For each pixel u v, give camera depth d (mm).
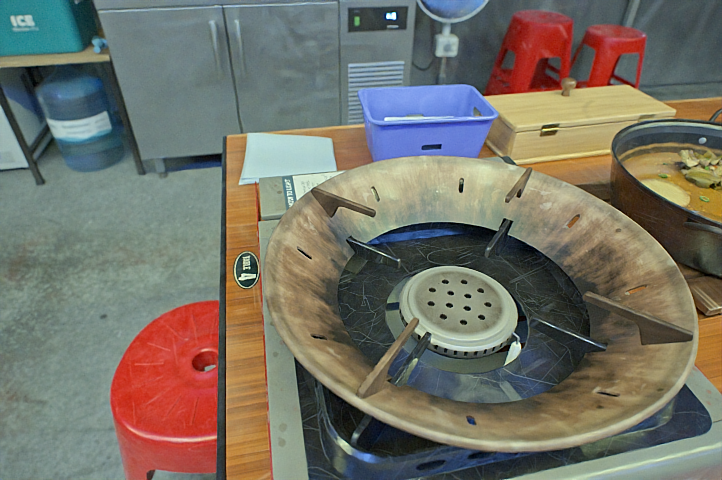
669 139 634
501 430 221
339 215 375
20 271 1587
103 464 1073
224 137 764
